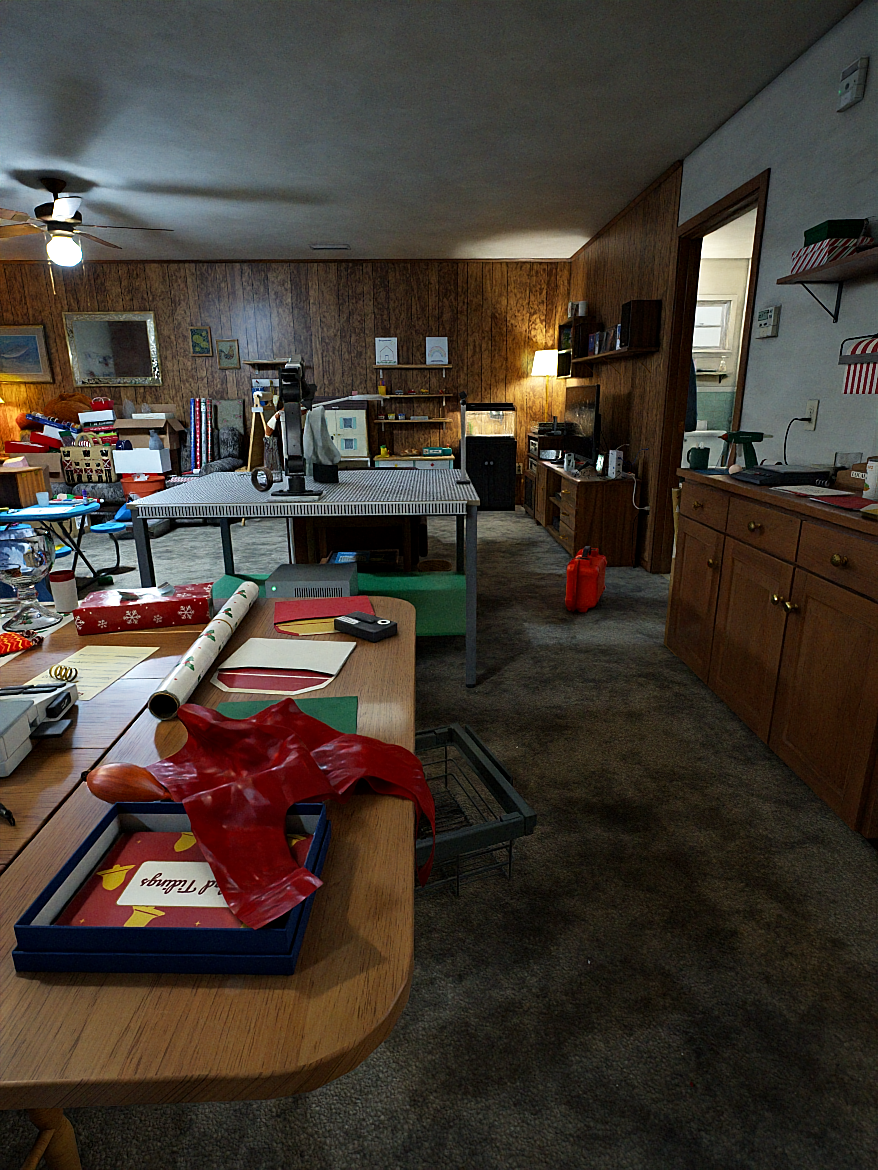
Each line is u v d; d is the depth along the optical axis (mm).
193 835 583
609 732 2252
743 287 6369
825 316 2395
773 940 1391
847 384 2086
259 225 4922
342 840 593
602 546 4374
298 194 4178
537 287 6301
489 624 3328
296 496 2422
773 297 2741
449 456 6484
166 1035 412
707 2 2168
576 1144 1016
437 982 1299
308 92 2781
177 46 2407
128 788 626
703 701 2471
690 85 2751
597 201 4394
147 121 3056
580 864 1622
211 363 6400
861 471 1962
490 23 2278
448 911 1477
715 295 6370
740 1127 1038
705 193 3361
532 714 2384
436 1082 1110
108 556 4841
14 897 527
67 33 2314
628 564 4416
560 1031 1197
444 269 6229
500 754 2122
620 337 4162
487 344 6435
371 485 2793
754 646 2073
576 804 1859
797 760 1844
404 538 3604
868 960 1339
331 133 3216
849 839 1701
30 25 2263
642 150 3481
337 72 2611
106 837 571
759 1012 1230
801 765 1825
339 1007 431
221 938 450
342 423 6285
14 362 6327
